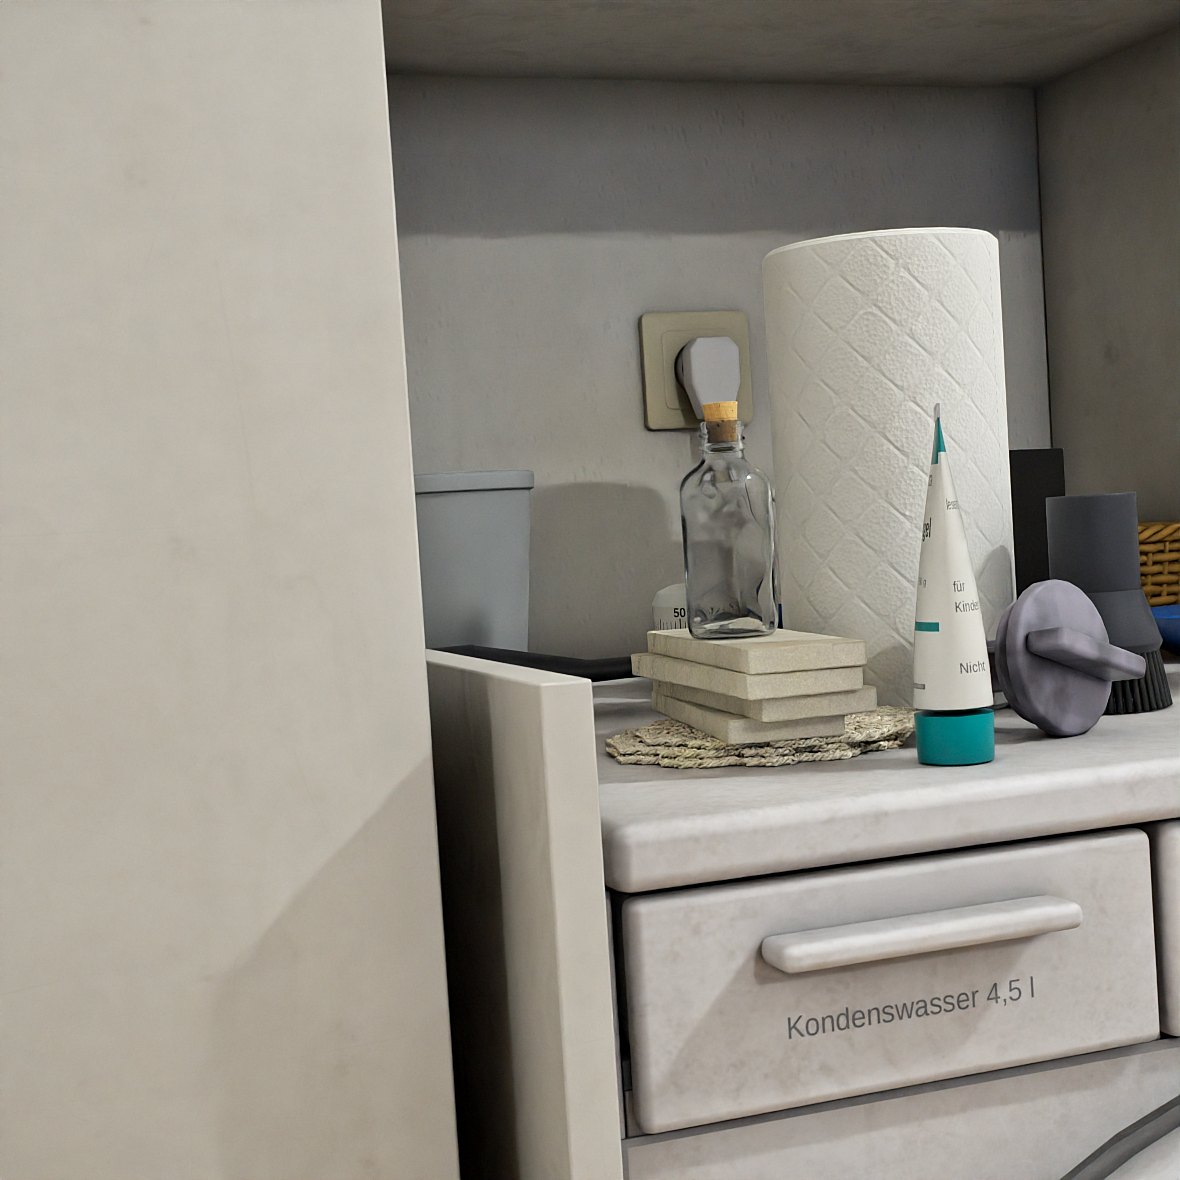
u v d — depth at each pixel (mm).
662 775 724
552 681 574
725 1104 627
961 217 1350
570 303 1246
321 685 590
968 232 854
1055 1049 673
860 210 1321
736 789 676
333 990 594
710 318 1272
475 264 1223
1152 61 1239
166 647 573
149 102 568
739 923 628
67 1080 565
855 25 1152
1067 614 768
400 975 601
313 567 589
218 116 576
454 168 1216
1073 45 1244
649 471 1269
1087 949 677
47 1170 564
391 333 596
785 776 701
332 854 593
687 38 1156
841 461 855
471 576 1032
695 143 1276
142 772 571
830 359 855
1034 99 1370
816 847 634
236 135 578
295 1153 590
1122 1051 696
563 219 1243
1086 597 779
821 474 862
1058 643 733
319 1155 593
